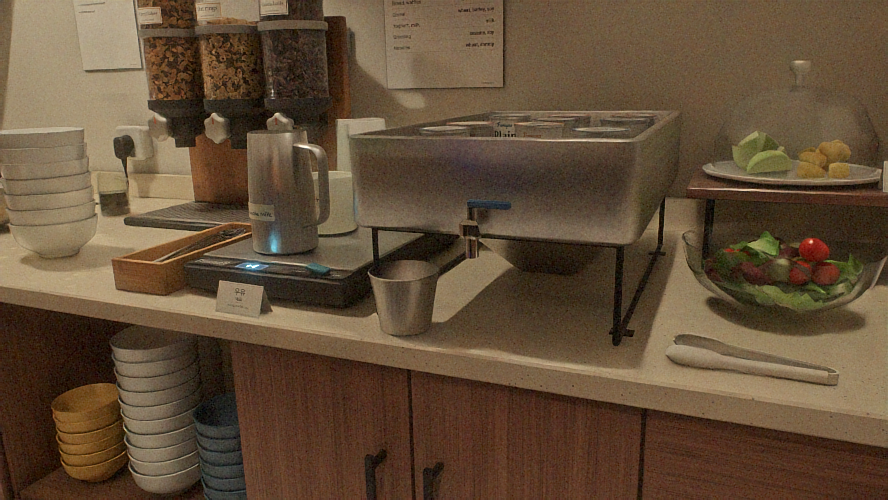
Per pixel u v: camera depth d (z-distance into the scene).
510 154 0.671
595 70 1.211
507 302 0.851
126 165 1.649
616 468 0.687
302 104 1.221
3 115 1.871
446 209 0.713
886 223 1.074
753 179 0.908
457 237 1.143
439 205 0.715
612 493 0.695
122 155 1.628
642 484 0.699
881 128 1.060
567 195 0.657
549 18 1.221
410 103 1.371
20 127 1.855
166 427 1.087
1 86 1.846
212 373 1.363
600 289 0.893
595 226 0.654
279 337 0.793
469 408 0.740
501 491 0.749
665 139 0.827
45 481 1.204
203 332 0.841
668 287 0.894
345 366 0.795
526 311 0.817
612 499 0.697
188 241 1.061
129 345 1.135
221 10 1.235
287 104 1.218
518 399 0.713
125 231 1.316
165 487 1.109
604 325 0.765
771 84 1.106
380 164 0.732
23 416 1.174
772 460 0.622
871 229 1.084
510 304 0.843
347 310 0.836
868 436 0.561
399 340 0.736
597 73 1.211
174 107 1.335
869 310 0.792
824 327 0.744
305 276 0.834
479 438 0.744
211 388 1.366
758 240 0.792
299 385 0.831
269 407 0.860
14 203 1.070
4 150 1.046
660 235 1.090
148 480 1.102
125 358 1.054
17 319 1.150
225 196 1.494
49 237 1.085
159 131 1.338
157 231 1.309
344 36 1.295
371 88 1.398
